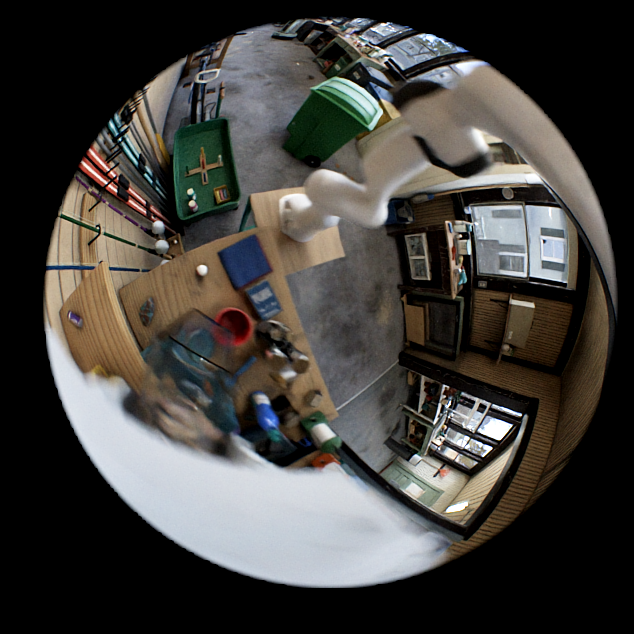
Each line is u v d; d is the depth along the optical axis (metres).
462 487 1.945
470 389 1.554
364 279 1.934
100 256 0.174
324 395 0.760
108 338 0.110
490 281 1.510
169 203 0.778
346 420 2.171
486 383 1.409
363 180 1.741
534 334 1.102
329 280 1.694
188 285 0.420
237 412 0.543
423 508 0.538
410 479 3.048
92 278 0.081
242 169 1.074
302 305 1.580
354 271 1.843
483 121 0.055
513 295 1.300
